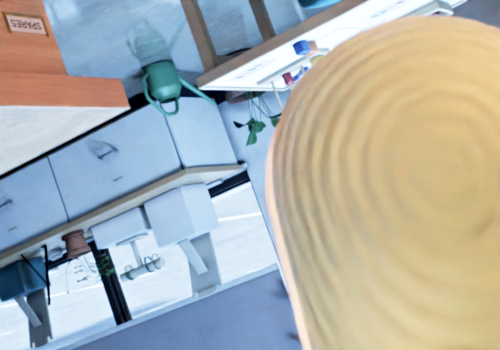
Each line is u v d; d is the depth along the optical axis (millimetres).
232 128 5458
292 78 3395
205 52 3248
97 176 5221
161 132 5034
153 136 5056
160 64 4710
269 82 3446
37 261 5861
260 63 3212
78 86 1378
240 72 3242
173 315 5729
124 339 5888
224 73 3186
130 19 4036
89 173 5243
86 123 1457
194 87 4871
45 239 5374
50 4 3596
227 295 5565
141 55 4542
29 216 5434
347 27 3167
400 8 3168
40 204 5396
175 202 5210
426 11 3222
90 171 5240
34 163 5403
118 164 5159
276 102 5332
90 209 5250
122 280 5513
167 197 5232
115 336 5916
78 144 5267
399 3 3099
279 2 4498
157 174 5055
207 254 5301
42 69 1394
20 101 1269
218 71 3196
